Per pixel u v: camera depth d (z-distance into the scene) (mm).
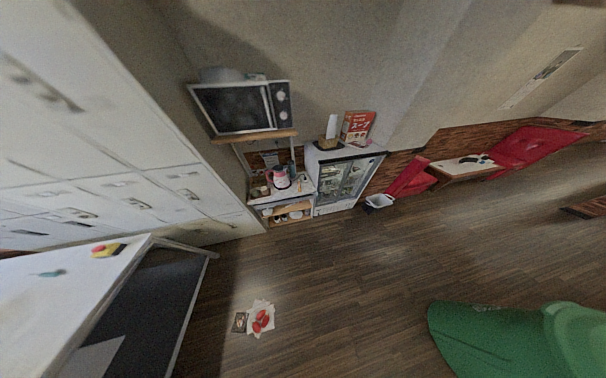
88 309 456
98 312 478
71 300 478
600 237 1258
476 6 456
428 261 1151
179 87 506
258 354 787
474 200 1698
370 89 919
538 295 946
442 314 796
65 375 584
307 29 629
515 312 566
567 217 1445
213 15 540
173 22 532
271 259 1217
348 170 984
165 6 501
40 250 943
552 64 1089
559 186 1844
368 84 890
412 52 642
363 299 967
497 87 1154
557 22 853
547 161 2378
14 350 388
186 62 596
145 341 714
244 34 598
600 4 828
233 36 595
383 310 916
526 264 1104
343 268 1134
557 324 438
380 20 662
